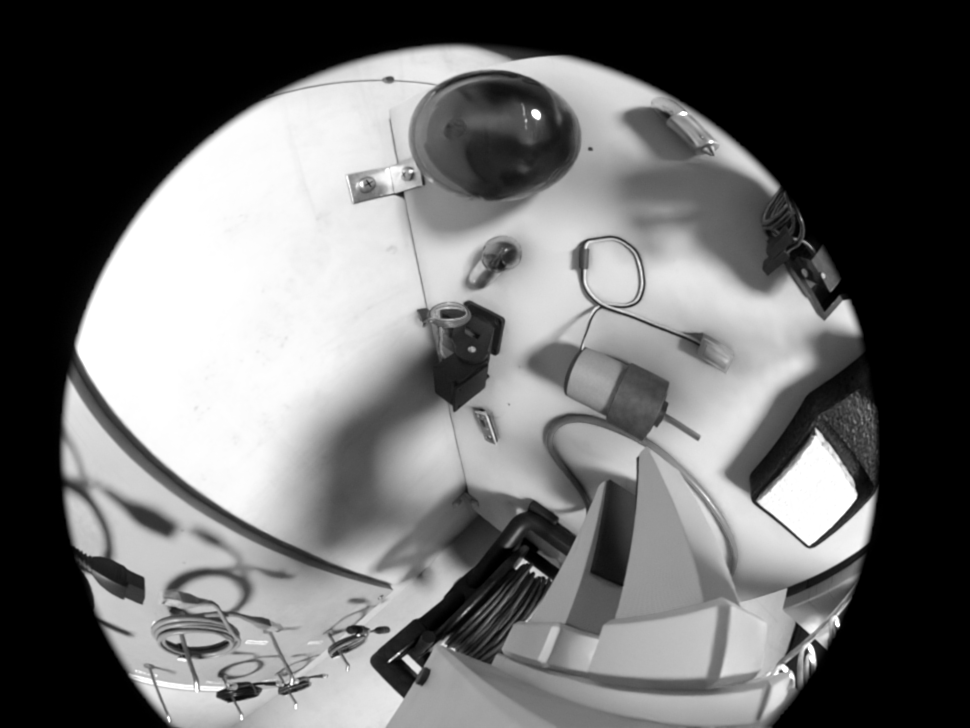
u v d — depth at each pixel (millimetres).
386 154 94
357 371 219
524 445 270
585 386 123
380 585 475
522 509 398
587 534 67
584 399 129
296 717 346
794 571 62
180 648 74
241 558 177
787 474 55
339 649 371
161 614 80
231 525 164
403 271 189
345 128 54
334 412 223
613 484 74
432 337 264
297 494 231
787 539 70
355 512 322
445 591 624
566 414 195
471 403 290
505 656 60
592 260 97
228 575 166
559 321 141
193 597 86
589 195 68
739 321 58
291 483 219
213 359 108
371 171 99
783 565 75
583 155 50
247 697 173
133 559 58
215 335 101
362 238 142
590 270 102
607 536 62
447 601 320
